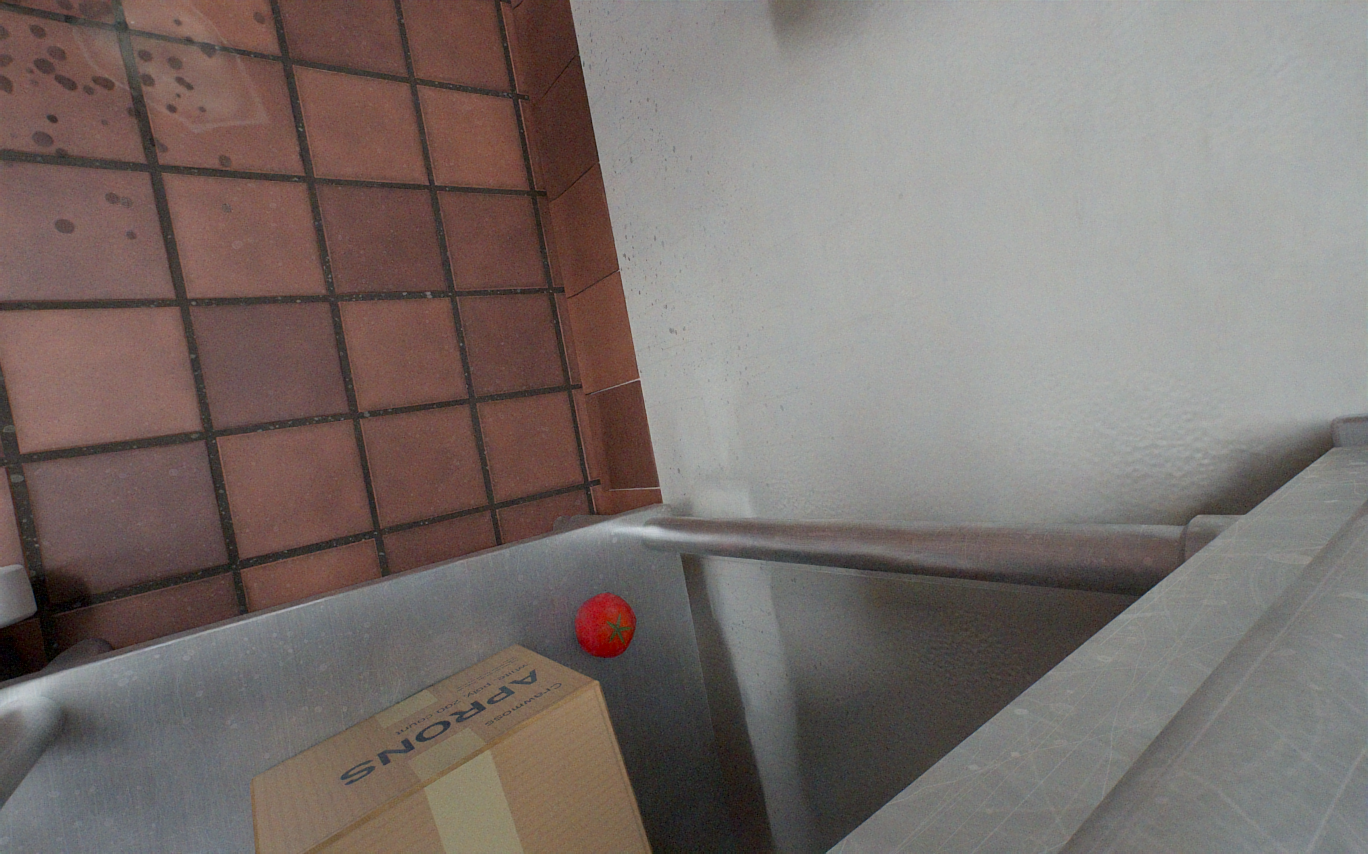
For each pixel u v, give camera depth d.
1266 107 0.365
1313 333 0.363
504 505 0.941
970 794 0.116
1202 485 0.413
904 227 0.552
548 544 0.698
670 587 0.782
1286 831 0.080
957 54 0.493
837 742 0.713
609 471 1.018
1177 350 0.412
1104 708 0.135
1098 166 0.431
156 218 0.739
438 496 0.887
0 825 0.453
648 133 0.815
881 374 0.594
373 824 0.419
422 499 0.875
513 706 0.517
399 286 0.884
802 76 0.612
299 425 0.801
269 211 0.804
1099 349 0.447
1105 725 0.129
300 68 0.840
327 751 0.535
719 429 0.793
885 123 0.551
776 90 0.640
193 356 0.747
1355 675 0.109
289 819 0.444
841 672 0.692
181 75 0.767
